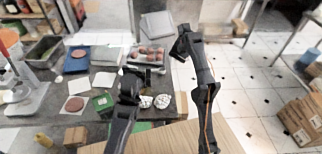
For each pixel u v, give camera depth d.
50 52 1.277
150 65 1.261
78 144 1.401
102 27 3.272
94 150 0.853
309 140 1.648
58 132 1.527
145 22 1.921
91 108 0.980
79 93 1.052
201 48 0.676
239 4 2.914
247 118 1.987
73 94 1.045
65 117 0.933
